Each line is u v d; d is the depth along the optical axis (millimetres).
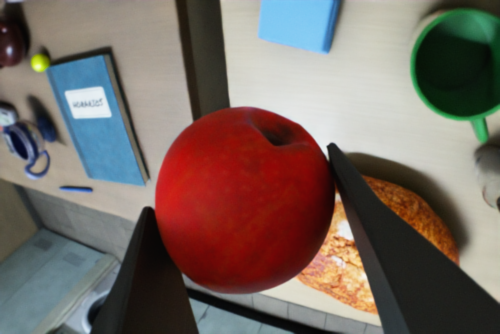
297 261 88
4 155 698
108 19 354
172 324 96
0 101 561
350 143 346
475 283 53
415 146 318
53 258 2404
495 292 387
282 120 96
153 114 425
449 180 325
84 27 373
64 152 569
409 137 315
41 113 525
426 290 55
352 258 328
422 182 340
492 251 353
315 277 366
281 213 78
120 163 490
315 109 337
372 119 320
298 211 80
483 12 156
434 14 195
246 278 84
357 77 299
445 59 251
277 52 313
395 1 242
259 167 76
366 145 340
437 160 317
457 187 326
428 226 315
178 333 97
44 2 367
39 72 460
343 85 310
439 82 265
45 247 2511
